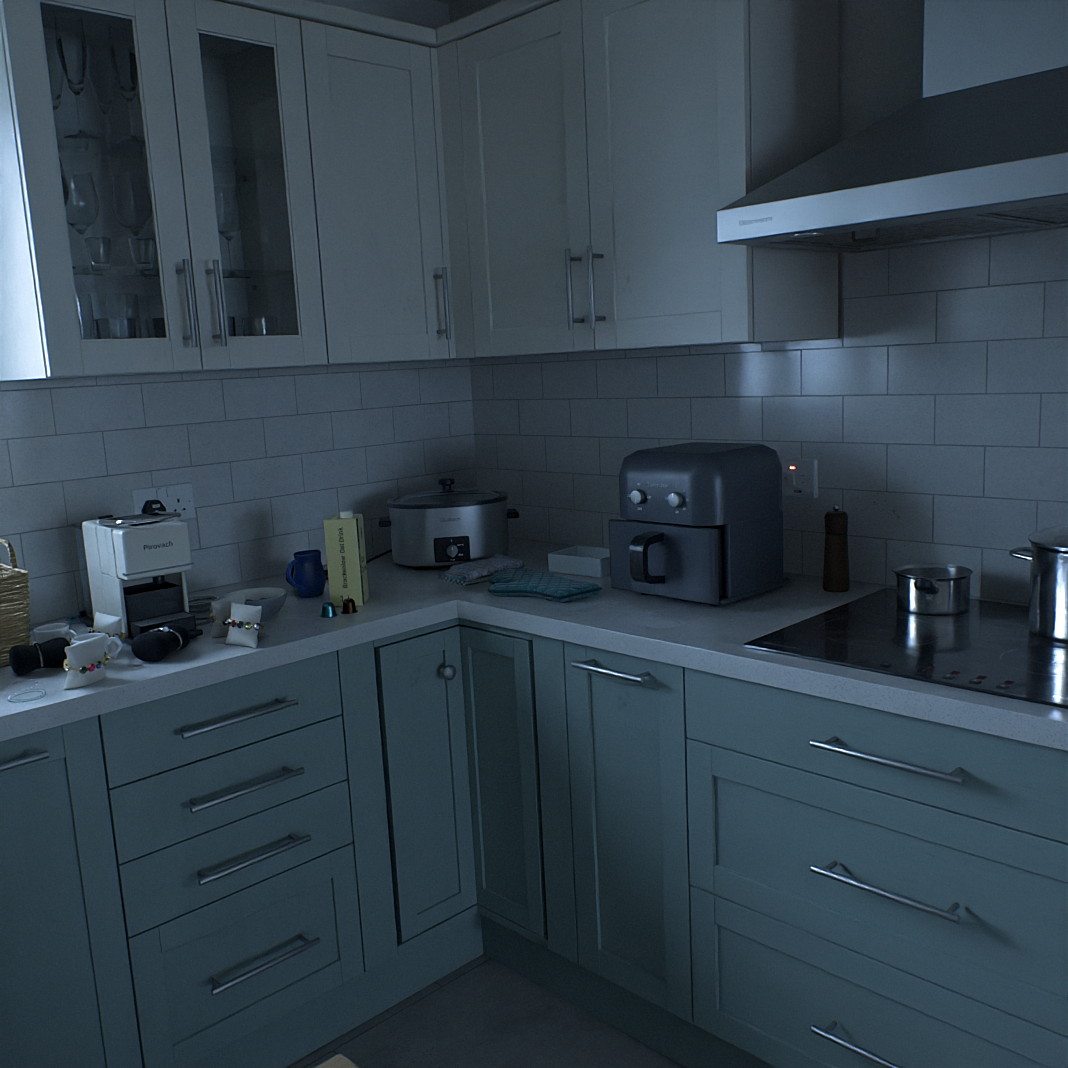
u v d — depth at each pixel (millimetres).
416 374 2885
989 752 1466
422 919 2291
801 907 1743
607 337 2179
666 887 1962
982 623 1832
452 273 2499
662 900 1986
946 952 1570
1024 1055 1500
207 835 1904
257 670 1924
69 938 1749
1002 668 1578
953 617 1881
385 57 2319
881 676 1589
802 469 2271
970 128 1561
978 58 1657
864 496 2186
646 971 2044
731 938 1876
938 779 1485
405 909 2254
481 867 2372
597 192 2138
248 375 2527
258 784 1922
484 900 2384
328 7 2190
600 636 1955
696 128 1952
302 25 2168
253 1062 2075
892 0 1990
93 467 2285
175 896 1870
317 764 2060
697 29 1917
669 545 2062
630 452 2631
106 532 1980
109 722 1756
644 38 2004
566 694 2077
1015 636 1742
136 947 1826
